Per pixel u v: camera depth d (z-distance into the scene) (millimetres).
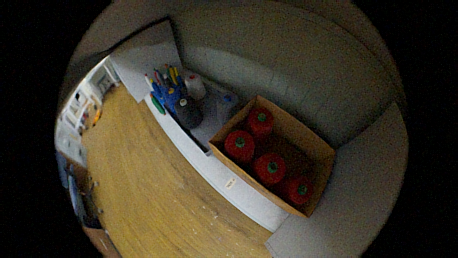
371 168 119
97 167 598
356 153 227
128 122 881
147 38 470
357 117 269
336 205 188
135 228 411
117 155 700
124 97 1112
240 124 549
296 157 535
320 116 448
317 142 408
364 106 214
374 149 131
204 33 541
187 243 435
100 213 324
